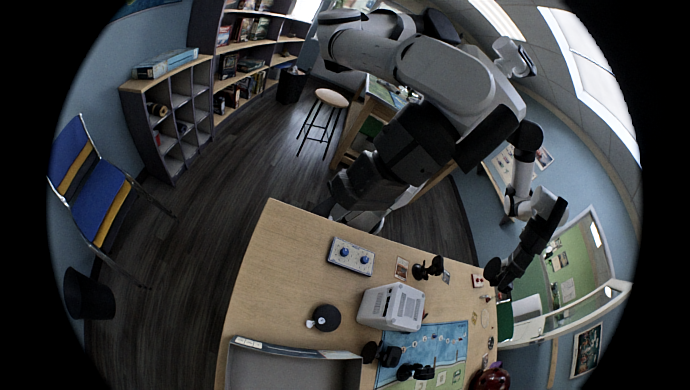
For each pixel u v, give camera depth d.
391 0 1.414
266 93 2.064
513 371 0.650
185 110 0.782
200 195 1.019
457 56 0.094
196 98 0.885
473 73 0.092
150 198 0.544
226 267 0.896
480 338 0.546
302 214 0.516
